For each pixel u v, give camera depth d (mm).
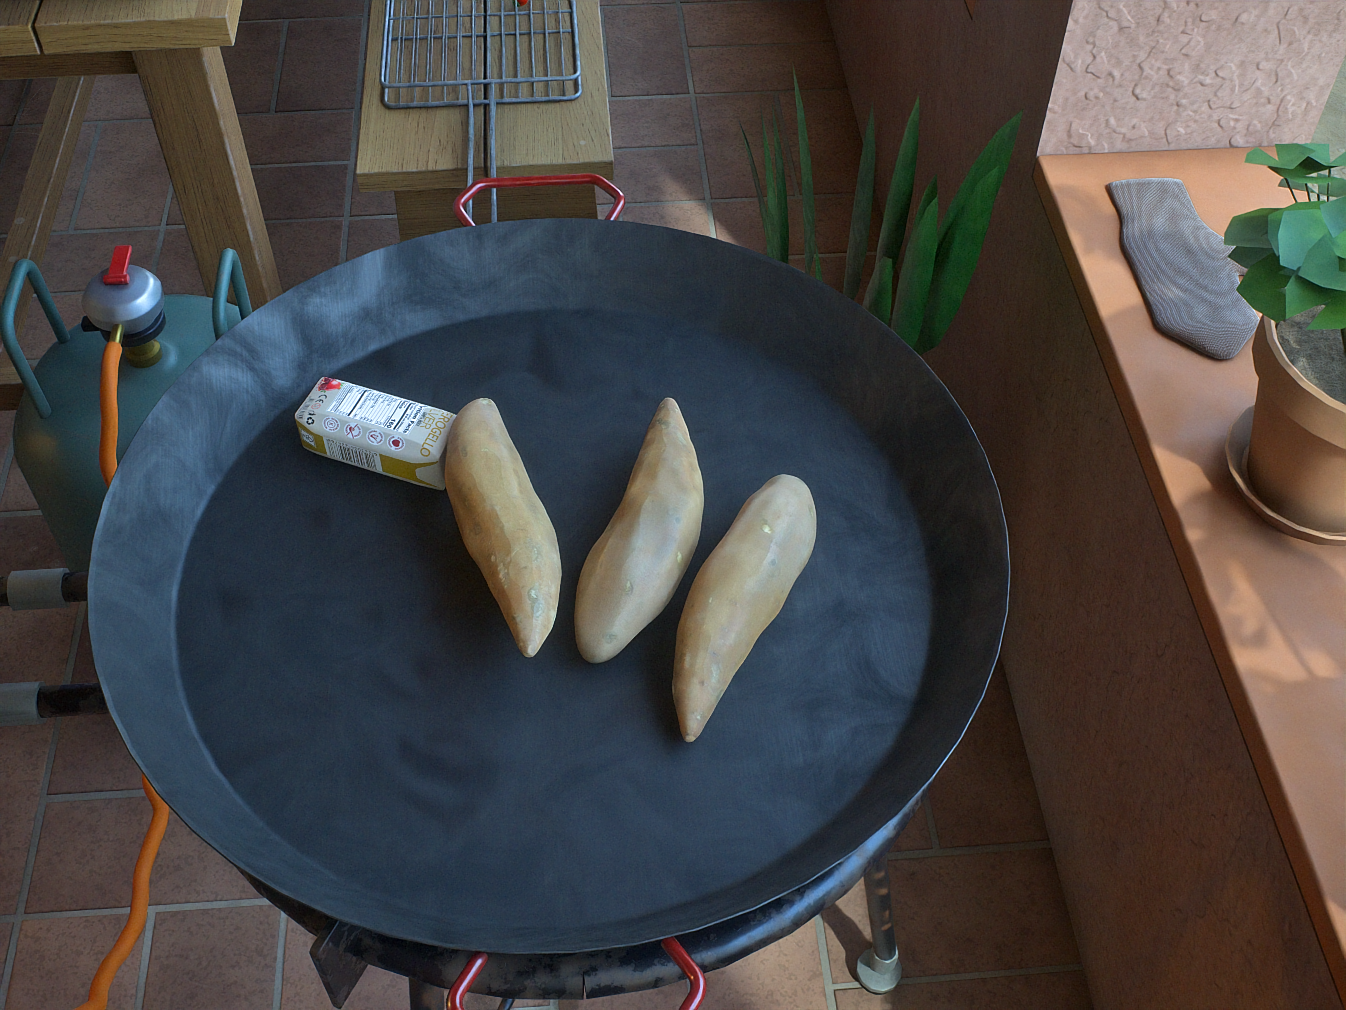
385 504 967
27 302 1974
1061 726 1589
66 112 2196
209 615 910
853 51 2497
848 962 1562
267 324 1006
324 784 839
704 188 2389
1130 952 1414
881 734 866
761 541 881
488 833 821
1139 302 1412
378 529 954
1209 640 1192
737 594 862
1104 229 1480
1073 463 1500
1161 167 1545
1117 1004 1459
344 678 883
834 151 2450
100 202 2352
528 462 992
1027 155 1589
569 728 864
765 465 994
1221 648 1170
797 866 783
